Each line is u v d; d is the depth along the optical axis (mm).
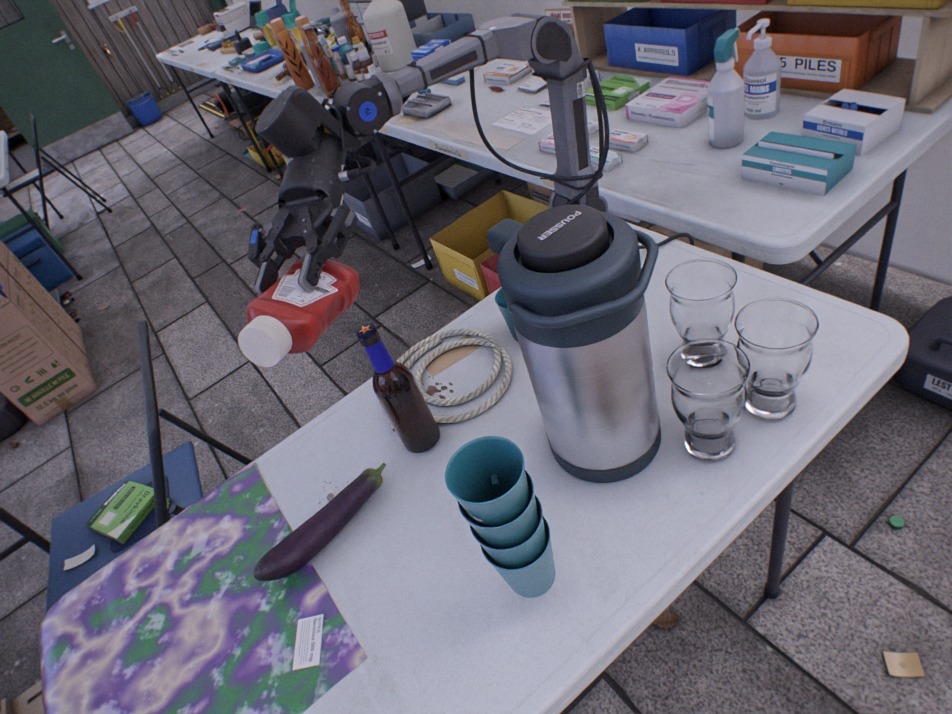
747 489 715
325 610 760
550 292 578
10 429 2674
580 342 613
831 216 1031
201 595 830
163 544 917
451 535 788
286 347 615
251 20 4311
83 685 775
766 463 732
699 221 1126
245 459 1686
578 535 736
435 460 889
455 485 559
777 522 1106
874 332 825
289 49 2522
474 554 759
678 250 1079
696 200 1175
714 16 1518
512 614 689
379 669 686
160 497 1167
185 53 4479
